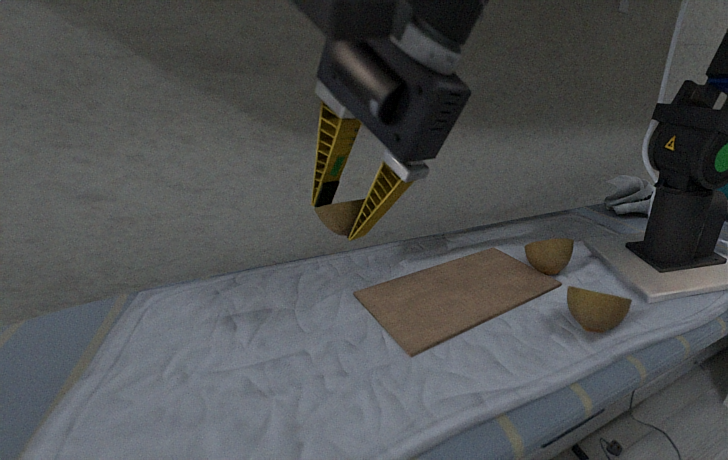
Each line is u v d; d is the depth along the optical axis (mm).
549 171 579
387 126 252
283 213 395
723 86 329
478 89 451
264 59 327
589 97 553
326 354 265
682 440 1217
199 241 365
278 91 343
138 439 198
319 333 286
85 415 210
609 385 253
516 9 430
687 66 642
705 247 408
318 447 198
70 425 203
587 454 1155
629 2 513
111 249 331
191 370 245
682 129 336
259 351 265
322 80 251
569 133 565
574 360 270
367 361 260
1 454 188
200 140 329
